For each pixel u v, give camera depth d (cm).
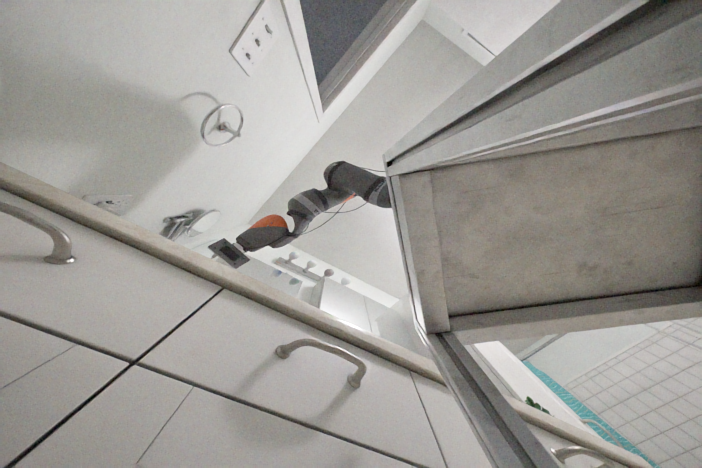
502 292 32.9
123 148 46.6
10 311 16.6
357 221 193.3
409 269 30.4
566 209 28.9
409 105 164.5
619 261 31.3
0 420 12.1
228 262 72.1
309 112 114.0
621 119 6.7
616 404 167.3
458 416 32.1
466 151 10.6
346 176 75.3
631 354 179.4
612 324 30.2
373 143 172.9
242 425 17.6
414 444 24.1
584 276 32.1
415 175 23.9
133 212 64.3
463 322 32.3
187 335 22.1
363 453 20.4
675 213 29.1
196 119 56.7
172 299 25.1
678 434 140.7
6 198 26.0
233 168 93.6
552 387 150.3
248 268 125.8
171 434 15.0
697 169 27.3
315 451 18.5
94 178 46.5
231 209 131.5
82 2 27.4
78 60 31.1
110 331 18.8
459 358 26.1
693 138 26.2
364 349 35.6
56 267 21.5
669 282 32.4
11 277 18.7
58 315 17.9
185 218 87.7
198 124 58.5
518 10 96.4
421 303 29.2
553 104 6.1
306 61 74.4
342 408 23.5
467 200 28.5
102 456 12.7
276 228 77.3
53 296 19.0
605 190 28.1
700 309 29.5
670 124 22.3
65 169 40.6
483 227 29.7
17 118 30.6
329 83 125.5
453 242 30.4
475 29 114.2
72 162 40.6
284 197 186.5
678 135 26.0
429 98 163.0
